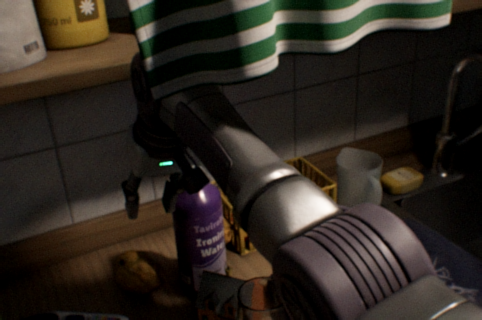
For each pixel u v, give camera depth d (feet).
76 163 3.078
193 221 2.664
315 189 1.483
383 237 1.262
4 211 2.999
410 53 3.896
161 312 2.844
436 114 4.277
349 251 1.240
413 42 3.867
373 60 3.766
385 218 1.299
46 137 2.940
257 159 1.599
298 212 1.432
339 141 3.924
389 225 1.281
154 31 1.383
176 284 3.026
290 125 3.663
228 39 1.373
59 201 3.123
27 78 2.090
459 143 3.852
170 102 1.840
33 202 3.054
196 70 1.473
